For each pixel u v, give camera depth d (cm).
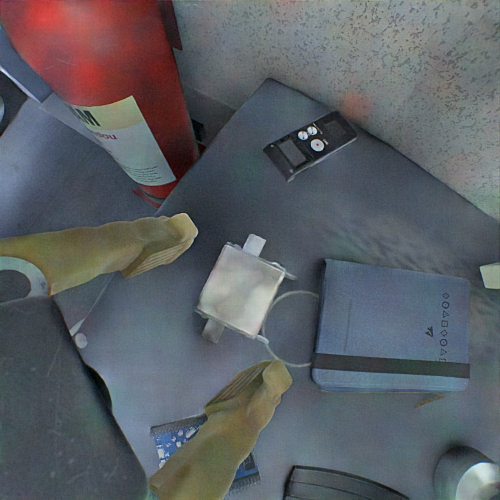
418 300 17.7
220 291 15.5
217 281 15.6
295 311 18.3
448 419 16.9
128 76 19.9
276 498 15.2
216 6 21.6
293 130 21.6
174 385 16.7
